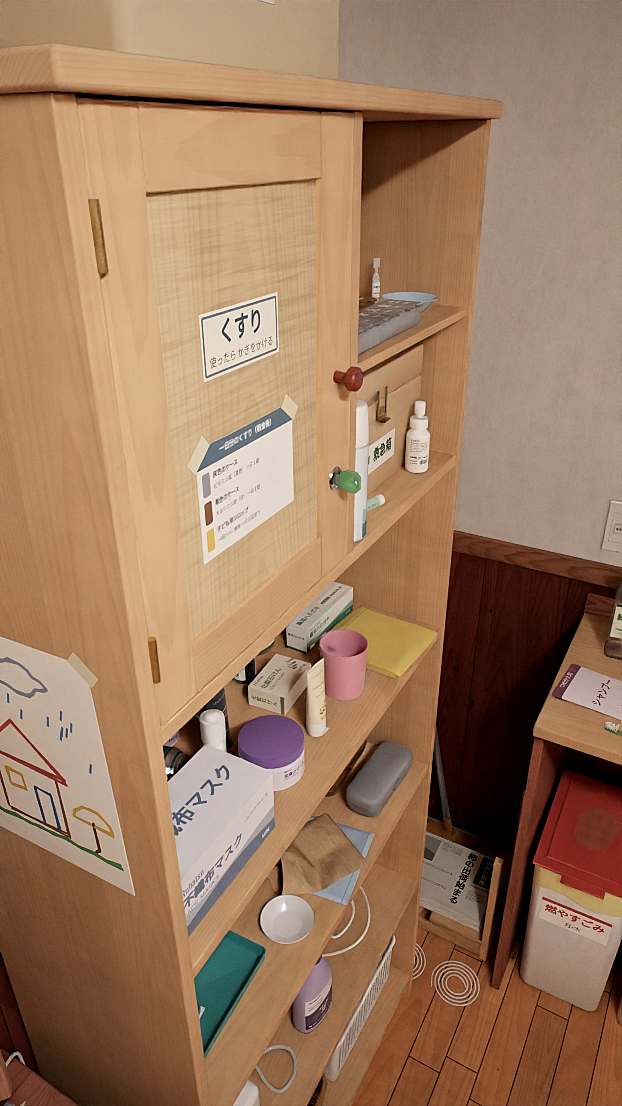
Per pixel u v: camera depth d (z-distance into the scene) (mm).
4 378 508
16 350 491
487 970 1906
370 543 940
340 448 803
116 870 726
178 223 514
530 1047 1744
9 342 491
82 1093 1063
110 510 511
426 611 1323
